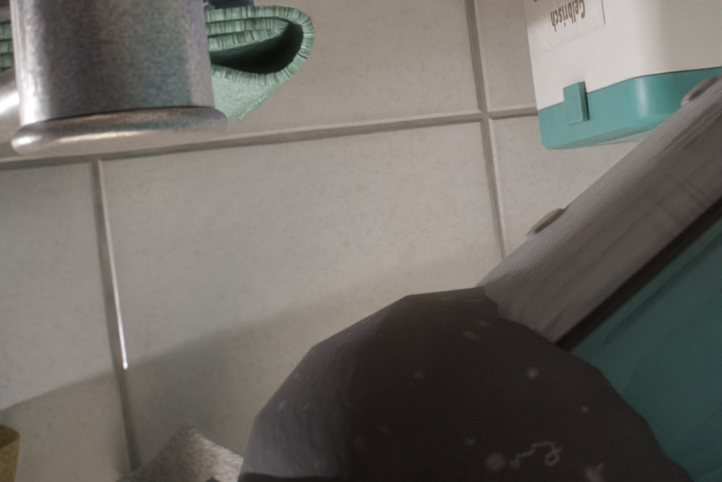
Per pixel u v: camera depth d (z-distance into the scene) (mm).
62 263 906
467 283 946
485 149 957
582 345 79
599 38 798
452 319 80
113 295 909
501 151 959
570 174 965
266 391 919
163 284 915
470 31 964
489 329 79
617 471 76
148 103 137
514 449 75
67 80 137
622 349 79
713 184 82
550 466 75
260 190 931
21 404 893
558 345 79
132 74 137
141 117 136
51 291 903
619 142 908
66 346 901
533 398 76
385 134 948
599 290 80
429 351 78
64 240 908
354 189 941
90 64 137
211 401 912
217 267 922
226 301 920
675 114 90
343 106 945
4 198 904
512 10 969
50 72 137
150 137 139
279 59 848
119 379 904
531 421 75
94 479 895
